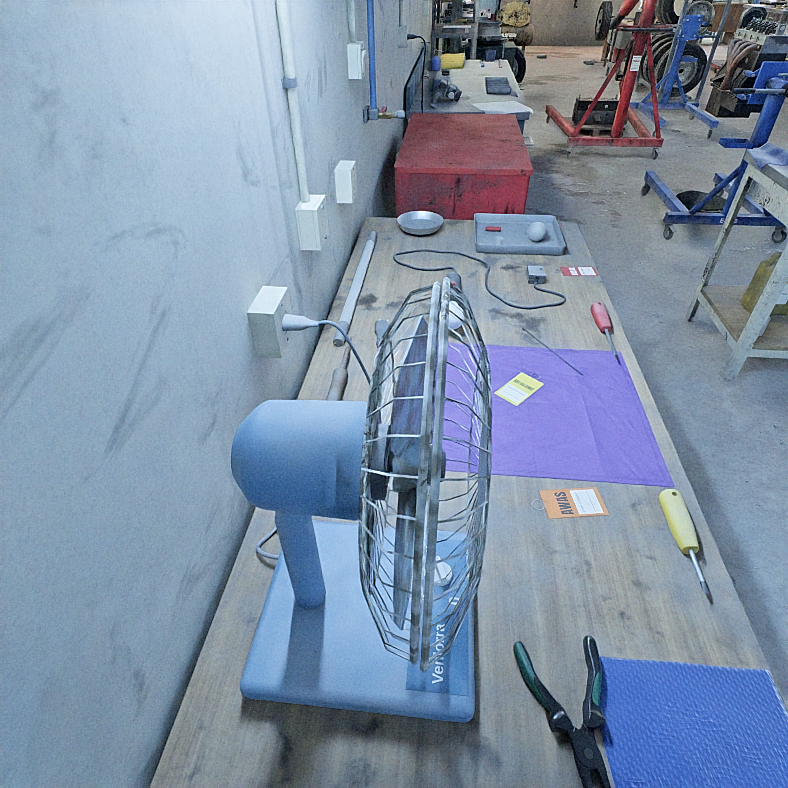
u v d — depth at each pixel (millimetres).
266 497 451
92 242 435
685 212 3502
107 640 487
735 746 558
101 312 451
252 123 764
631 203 4121
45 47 373
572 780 540
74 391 424
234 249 726
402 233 1626
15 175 354
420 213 1678
